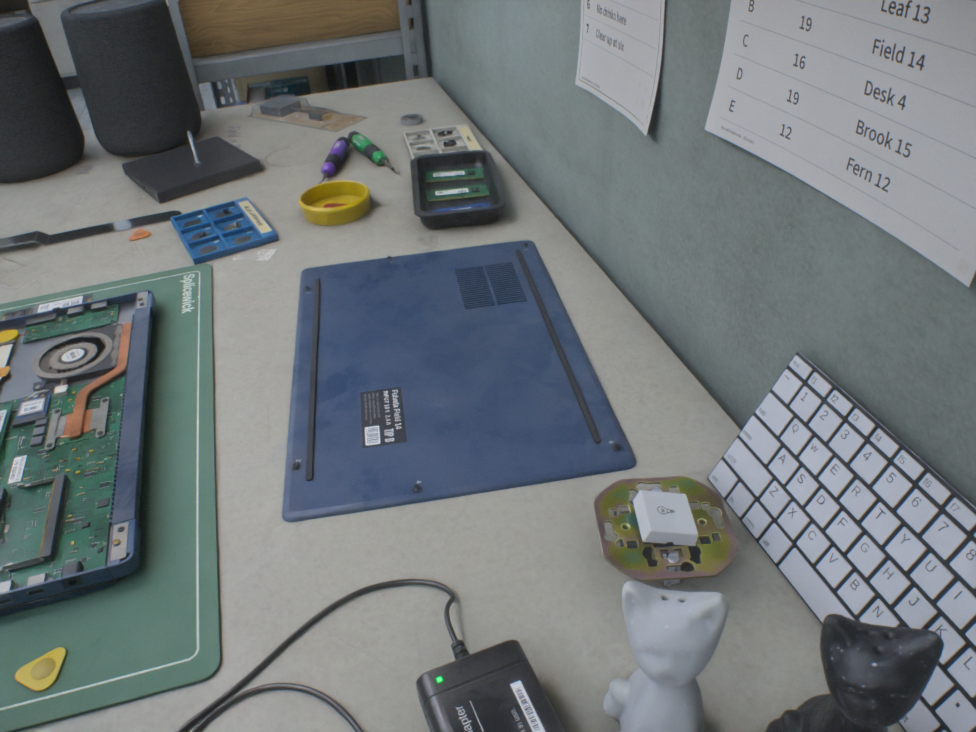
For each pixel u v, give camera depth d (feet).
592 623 1.276
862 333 1.257
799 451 1.349
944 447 1.127
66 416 1.736
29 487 1.552
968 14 0.916
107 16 2.964
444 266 2.298
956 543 1.075
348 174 2.983
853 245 1.232
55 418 1.732
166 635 1.292
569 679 1.195
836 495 1.263
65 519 1.477
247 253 2.477
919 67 1.011
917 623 1.099
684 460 1.581
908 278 1.128
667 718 0.947
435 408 1.750
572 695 1.173
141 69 3.112
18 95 2.982
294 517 1.503
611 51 1.941
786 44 1.269
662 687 0.942
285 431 1.732
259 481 1.603
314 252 2.452
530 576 1.364
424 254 2.369
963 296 1.033
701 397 1.744
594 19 1.999
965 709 1.014
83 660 1.258
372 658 1.246
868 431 1.236
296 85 9.653
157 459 1.666
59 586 1.338
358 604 1.335
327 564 1.412
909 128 1.055
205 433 1.730
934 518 1.117
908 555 1.134
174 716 1.177
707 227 1.681
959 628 1.047
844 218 1.239
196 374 1.923
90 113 3.248
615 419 1.684
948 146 0.996
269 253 2.464
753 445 1.438
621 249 2.179
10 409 1.760
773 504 1.370
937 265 1.067
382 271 2.296
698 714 0.966
